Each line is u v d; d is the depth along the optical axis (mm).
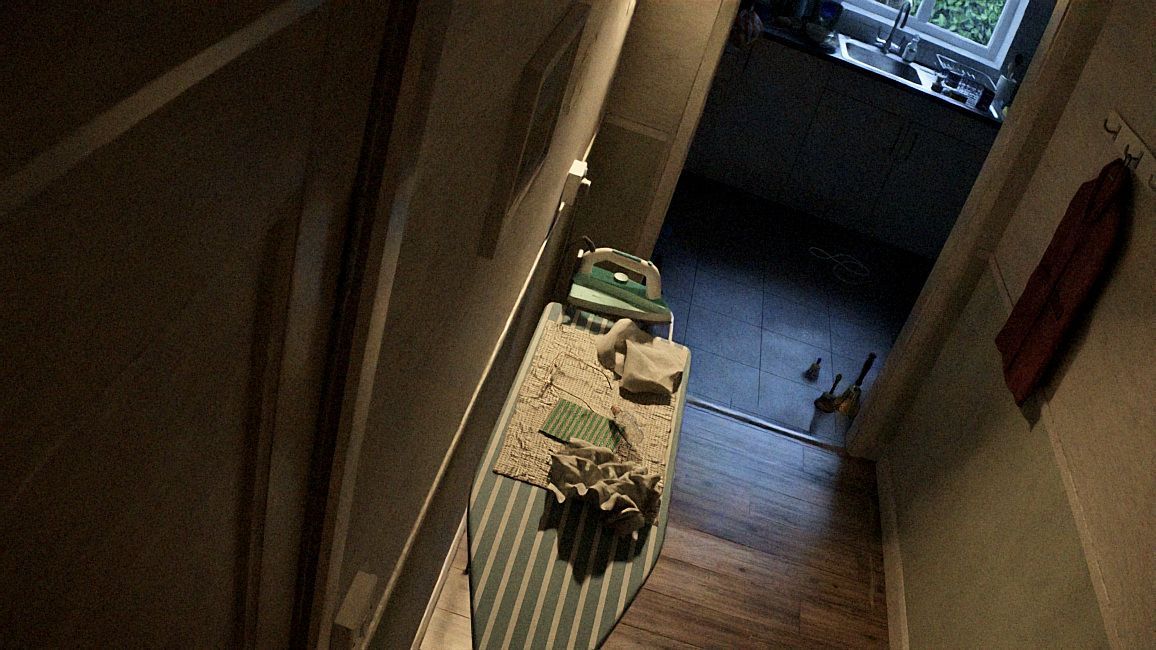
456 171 945
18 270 275
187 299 418
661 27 3096
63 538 381
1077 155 2791
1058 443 2394
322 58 485
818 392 4091
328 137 540
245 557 671
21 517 339
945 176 5222
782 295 4679
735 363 4093
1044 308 2609
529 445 1993
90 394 350
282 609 811
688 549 3145
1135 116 2459
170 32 282
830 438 3850
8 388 288
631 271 3547
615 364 2288
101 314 340
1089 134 2740
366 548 1158
